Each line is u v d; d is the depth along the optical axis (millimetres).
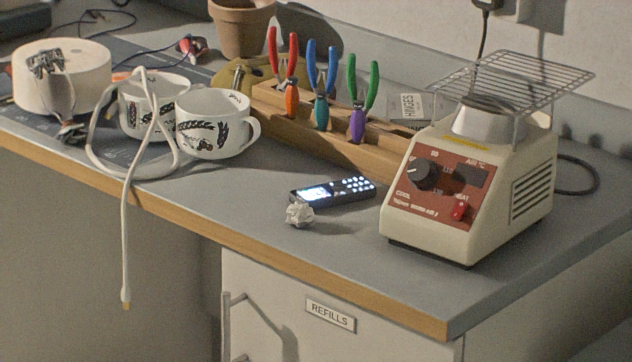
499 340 2013
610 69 2333
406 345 1992
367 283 1983
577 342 2183
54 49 2332
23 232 2664
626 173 2294
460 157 2028
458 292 1967
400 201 2045
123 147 2345
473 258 1995
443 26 2519
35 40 2748
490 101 2099
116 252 2852
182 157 2317
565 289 2108
